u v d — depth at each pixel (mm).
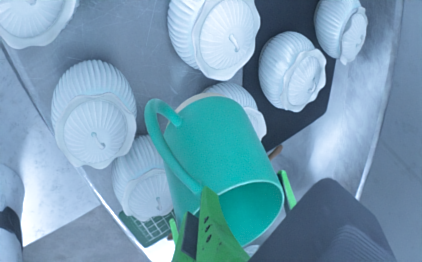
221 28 404
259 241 1035
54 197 630
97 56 475
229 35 409
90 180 567
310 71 524
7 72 479
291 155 855
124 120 409
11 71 482
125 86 426
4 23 286
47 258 1887
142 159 490
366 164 863
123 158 503
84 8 436
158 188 478
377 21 640
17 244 446
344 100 888
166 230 733
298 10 621
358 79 792
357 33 555
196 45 411
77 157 394
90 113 374
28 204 606
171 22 438
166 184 486
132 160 491
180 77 560
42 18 299
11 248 418
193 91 586
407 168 681
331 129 921
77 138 375
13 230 452
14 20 284
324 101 816
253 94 658
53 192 623
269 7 582
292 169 896
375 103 742
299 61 522
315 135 879
